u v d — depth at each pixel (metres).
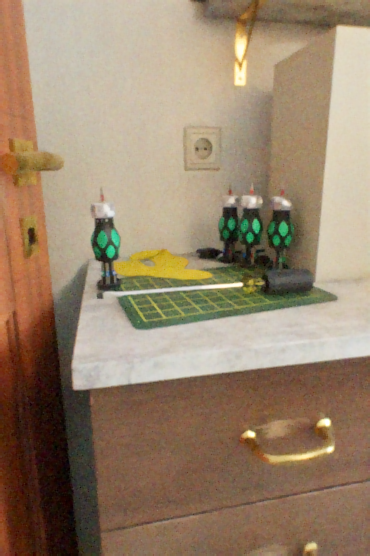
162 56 0.735
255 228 0.657
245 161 0.820
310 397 0.435
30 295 0.493
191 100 0.766
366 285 0.588
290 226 0.632
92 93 0.726
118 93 0.735
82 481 0.937
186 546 0.452
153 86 0.745
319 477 0.469
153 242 0.823
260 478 0.450
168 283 0.599
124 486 0.413
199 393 0.403
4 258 0.429
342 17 0.737
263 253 0.818
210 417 0.413
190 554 0.457
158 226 0.817
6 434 0.455
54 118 0.723
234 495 0.448
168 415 0.402
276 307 0.491
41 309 0.526
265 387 0.418
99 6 0.692
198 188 0.814
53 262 0.790
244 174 0.827
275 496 0.462
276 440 0.440
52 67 0.701
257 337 0.411
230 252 0.734
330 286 0.585
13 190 0.447
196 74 0.756
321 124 0.563
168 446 0.412
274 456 0.397
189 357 0.377
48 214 0.764
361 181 0.579
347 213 0.587
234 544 0.468
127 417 0.392
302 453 0.400
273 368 0.414
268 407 0.426
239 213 0.847
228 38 0.751
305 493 0.473
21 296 0.468
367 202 0.590
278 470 0.452
